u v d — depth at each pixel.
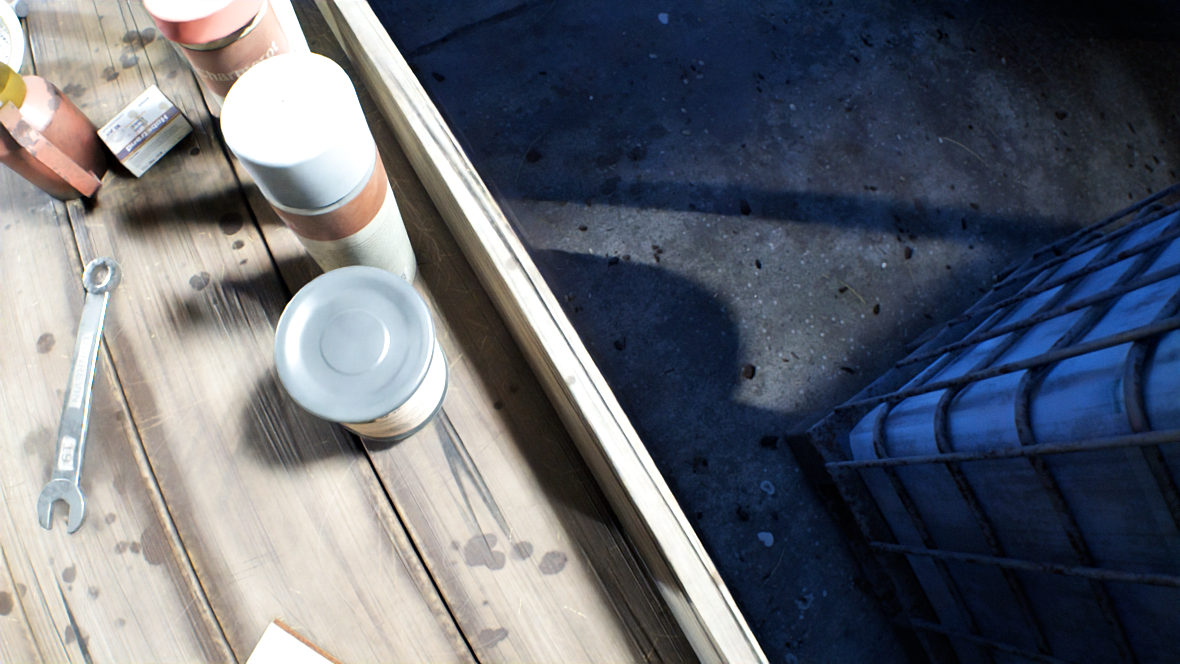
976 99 1.524
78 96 0.489
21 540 0.387
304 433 0.412
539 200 1.404
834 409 1.142
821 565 1.190
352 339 0.302
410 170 0.465
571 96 1.483
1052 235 1.410
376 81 0.412
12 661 0.362
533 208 1.399
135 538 0.390
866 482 1.068
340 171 0.252
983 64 1.564
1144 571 0.515
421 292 0.439
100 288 0.428
